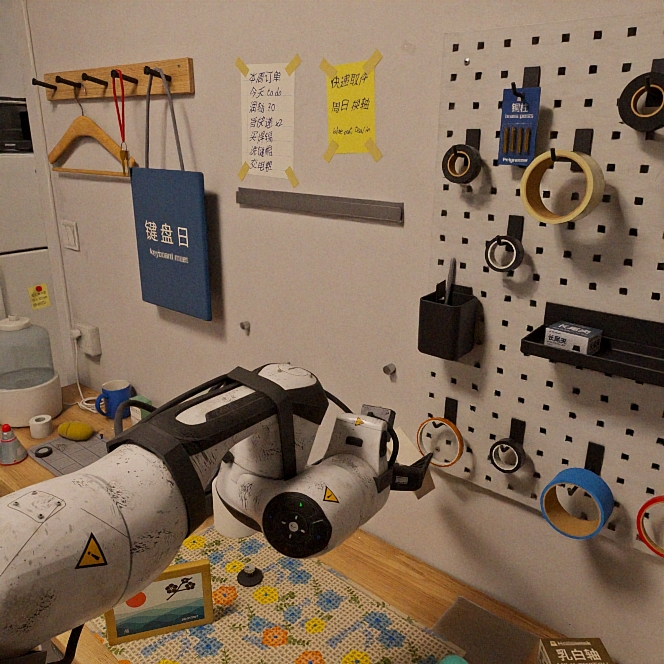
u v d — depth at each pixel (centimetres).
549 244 84.1
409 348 107.1
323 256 115.1
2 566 36.1
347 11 98.5
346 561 115.4
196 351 150.8
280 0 106.8
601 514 80.2
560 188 81.3
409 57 93.3
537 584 101.7
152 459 48.4
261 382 61.4
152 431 49.5
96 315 180.6
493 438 100.3
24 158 257.0
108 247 166.4
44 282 275.3
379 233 105.2
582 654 89.4
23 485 139.1
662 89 67.6
